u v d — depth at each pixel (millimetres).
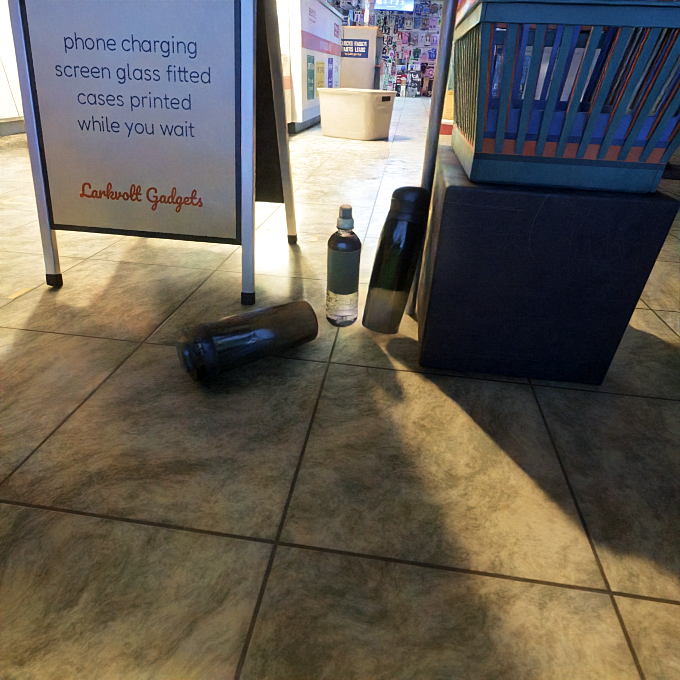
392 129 3846
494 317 670
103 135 831
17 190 1616
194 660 362
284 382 687
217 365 655
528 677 360
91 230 891
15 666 354
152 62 783
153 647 369
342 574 428
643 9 462
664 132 536
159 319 841
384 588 418
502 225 597
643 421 640
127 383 670
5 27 2596
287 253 1168
